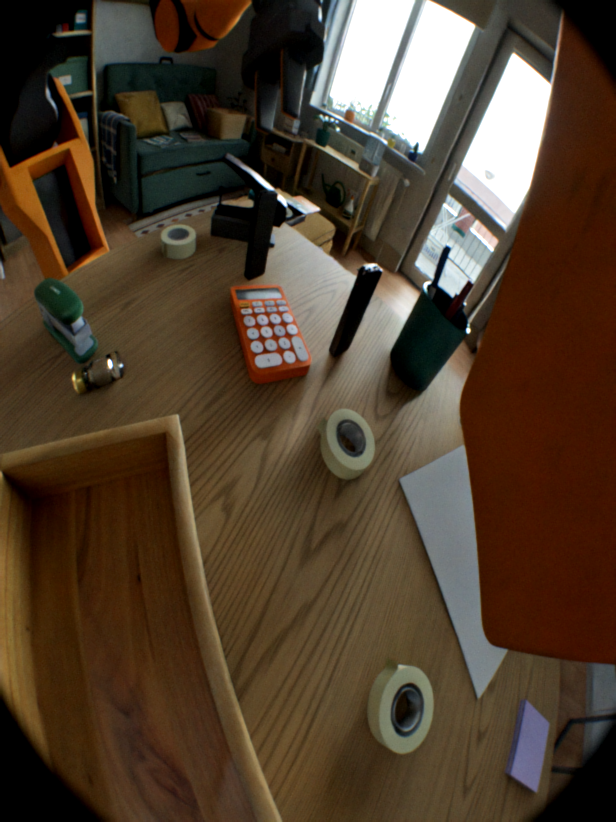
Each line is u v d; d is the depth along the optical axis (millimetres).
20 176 171
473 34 1140
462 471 304
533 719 150
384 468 266
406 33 1401
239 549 180
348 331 303
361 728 137
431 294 316
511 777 120
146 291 270
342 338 303
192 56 1557
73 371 188
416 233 2318
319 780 111
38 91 149
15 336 170
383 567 211
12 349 162
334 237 2398
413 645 181
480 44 1082
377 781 117
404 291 2338
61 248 289
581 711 737
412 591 207
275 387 269
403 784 117
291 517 207
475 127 1516
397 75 1651
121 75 1088
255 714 126
